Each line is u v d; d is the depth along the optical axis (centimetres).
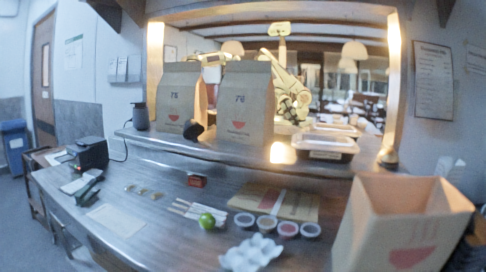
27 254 96.5
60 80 163.9
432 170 56.1
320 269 40.5
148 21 107.8
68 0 149.2
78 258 94.0
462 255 15.2
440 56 49.2
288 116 99.8
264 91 74.7
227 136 83.6
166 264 44.8
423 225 22.1
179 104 89.6
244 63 82.4
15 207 146.5
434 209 31.2
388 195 40.0
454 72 47.5
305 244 51.4
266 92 74.2
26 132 218.3
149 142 84.2
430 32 51.0
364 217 30.7
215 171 97.8
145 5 107.6
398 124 63.1
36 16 195.0
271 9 89.8
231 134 82.5
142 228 58.7
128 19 114.9
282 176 84.2
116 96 126.5
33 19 201.6
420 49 53.7
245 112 78.0
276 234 57.6
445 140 52.5
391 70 69.9
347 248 34.5
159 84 94.4
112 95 128.3
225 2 87.8
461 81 45.9
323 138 71.4
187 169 104.8
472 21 36.9
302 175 81.8
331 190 75.5
